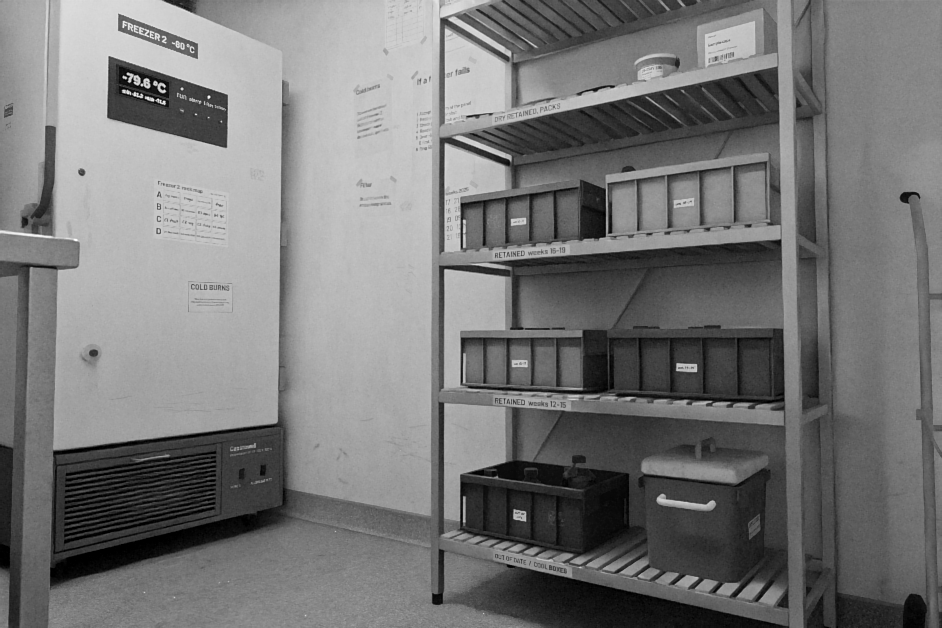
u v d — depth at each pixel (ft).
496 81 8.202
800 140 6.262
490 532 6.543
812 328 6.150
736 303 6.533
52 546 7.064
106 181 7.599
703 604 5.192
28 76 7.654
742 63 5.169
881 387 5.830
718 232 5.226
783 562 5.849
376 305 9.183
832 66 6.133
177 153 8.289
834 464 6.012
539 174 7.818
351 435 9.362
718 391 5.405
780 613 4.884
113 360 7.611
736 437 6.490
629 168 6.093
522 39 7.605
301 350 9.997
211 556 8.104
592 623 6.201
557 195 6.275
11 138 7.851
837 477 5.995
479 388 6.714
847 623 5.905
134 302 7.818
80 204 7.370
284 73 10.434
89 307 7.418
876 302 5.874
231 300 8.839
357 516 9.234
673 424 6.837
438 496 6.667
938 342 5.613
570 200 6.196
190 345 8.363
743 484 5.411
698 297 6.740
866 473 5.871
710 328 5.573
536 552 6.117
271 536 8.921
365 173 9.386
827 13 6.171
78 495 7.406
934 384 5.618
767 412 4.981
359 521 9.209
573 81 7.611
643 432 7.011
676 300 6.864
